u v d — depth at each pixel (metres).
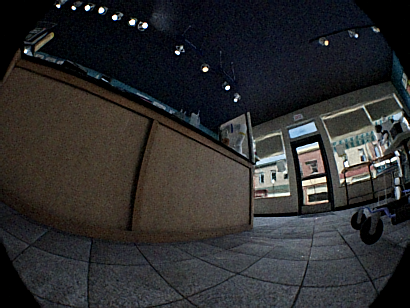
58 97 0.329
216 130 5.066
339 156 2.238
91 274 0.151
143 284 0.201
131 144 0.627
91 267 0.178
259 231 1.087
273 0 0.820
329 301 0.068
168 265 0.343
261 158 4.085
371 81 1.088
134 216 0.541
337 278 0.121
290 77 2.370
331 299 0.069
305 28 1.104
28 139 0.204
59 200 0.310
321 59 1.573
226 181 1.123
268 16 1.174
